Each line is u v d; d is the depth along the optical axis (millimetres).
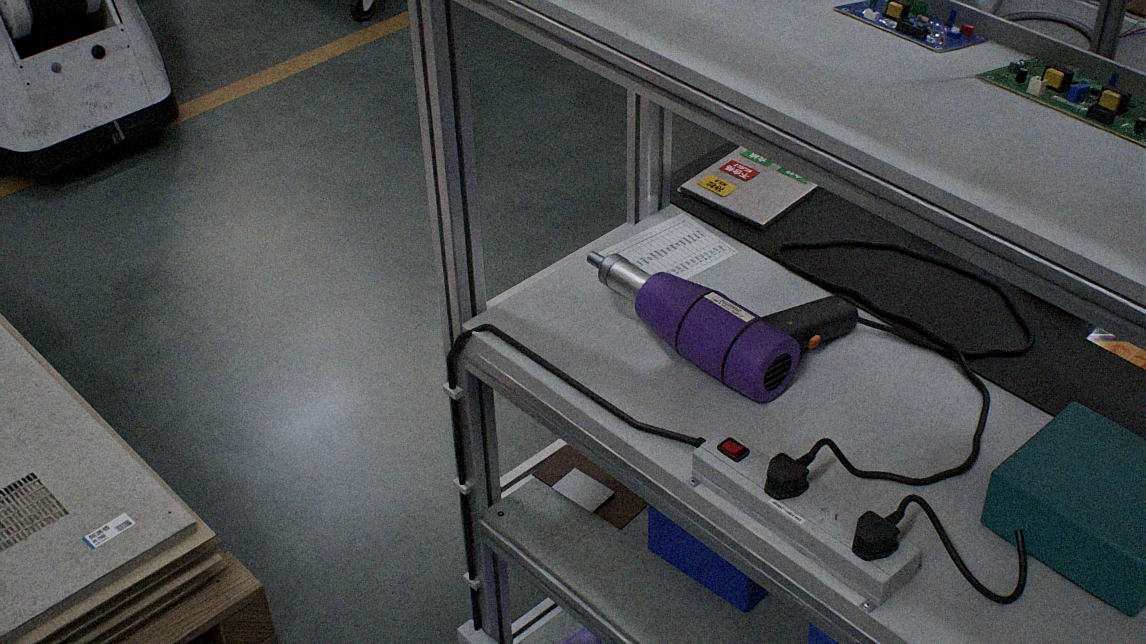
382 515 2387
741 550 1371
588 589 1689
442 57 1386
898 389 1492
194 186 3179
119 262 2961
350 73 3564
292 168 3228
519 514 1785
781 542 1330
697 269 1660
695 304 1487
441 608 2230
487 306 1660
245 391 2638
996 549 1318
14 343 2360
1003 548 1318
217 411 2597
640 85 1175
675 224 1732
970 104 1142
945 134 1076
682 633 1635
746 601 1636
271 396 2626
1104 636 1238
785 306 1604
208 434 2550
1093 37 2857
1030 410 1463
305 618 2220
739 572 1616
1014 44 1287
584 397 1492
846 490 1380
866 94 1128
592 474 1833
